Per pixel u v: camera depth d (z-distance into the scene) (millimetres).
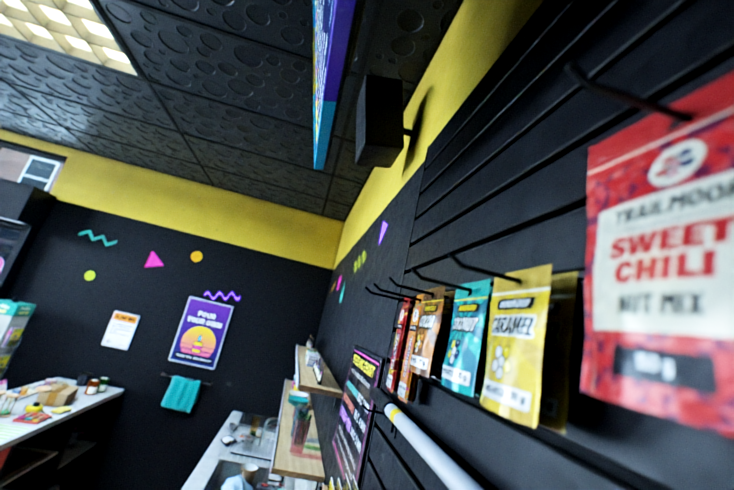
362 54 1495
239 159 2912
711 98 183
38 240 3371
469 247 618
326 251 3855
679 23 297
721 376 137
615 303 187
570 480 283
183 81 1996
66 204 3482
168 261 3540
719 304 143
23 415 2272
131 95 2283
